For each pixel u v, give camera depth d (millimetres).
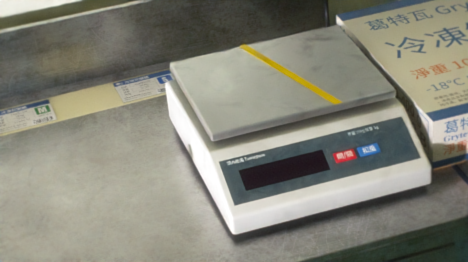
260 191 1649
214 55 1859
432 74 1808
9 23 2036
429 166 1689
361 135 1707
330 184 1662
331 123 1716
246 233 1659
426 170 1688
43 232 1701
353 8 2231
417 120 1753
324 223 1664
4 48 1987
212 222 1687
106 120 1943
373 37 1920
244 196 1643
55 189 1789
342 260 1621
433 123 1698
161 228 1685
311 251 1614
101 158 1849
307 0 2119
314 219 1673
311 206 1657
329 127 1712
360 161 1684
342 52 1833
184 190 1759
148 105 1971
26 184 1806
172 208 1723
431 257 1669
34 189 1793
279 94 1744
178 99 1816
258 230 1663
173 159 1830
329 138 1701
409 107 1772
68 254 1653
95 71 2060
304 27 2145
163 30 2061
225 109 1721
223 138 1679
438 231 1649
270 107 1716
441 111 1718
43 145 1895
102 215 1723
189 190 1758
